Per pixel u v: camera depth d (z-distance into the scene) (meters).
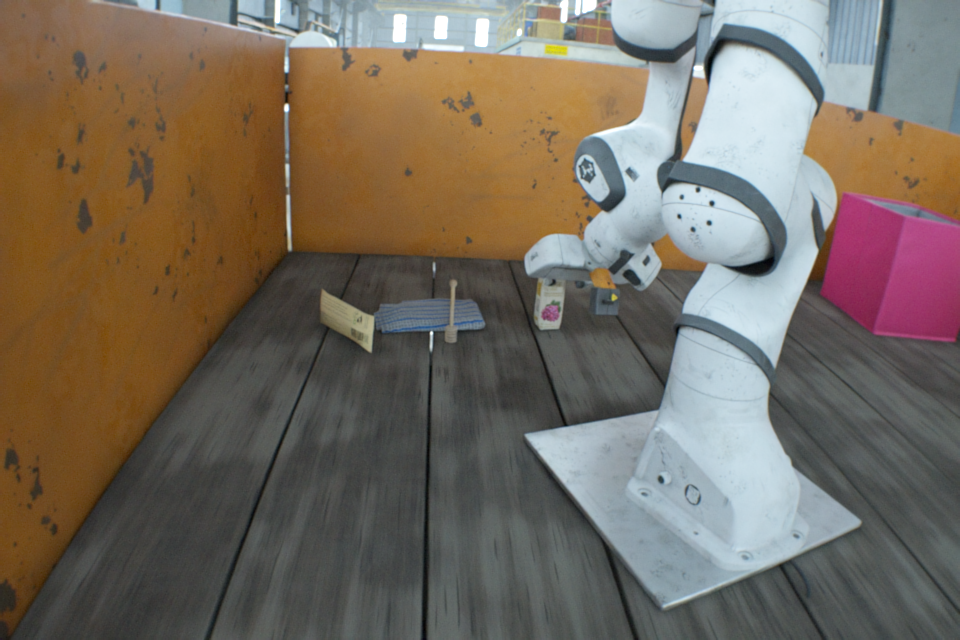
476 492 0.661
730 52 0.482
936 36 2.144
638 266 0.887
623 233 0.837
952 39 2.049
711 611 0.509
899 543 0.585
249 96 1.052
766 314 0.554
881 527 0.613
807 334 1.178
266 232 1.254
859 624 0.481
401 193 1.431
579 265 0.922
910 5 2.279
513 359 0.981
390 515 0.615
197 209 0.857
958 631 0.457
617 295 0.926
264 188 1.214
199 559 0.526
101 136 0.558
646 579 0.536
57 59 0.453
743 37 0.456
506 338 1.057
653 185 0.762
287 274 1.302
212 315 0.952
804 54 0.452
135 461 0.651
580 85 1.346
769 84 0.464
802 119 0.465
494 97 1.349
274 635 0.458
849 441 0.792
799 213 0.494
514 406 0.842
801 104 0.463
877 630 0.471
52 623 0.422
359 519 0.605
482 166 1.415
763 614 0.502
